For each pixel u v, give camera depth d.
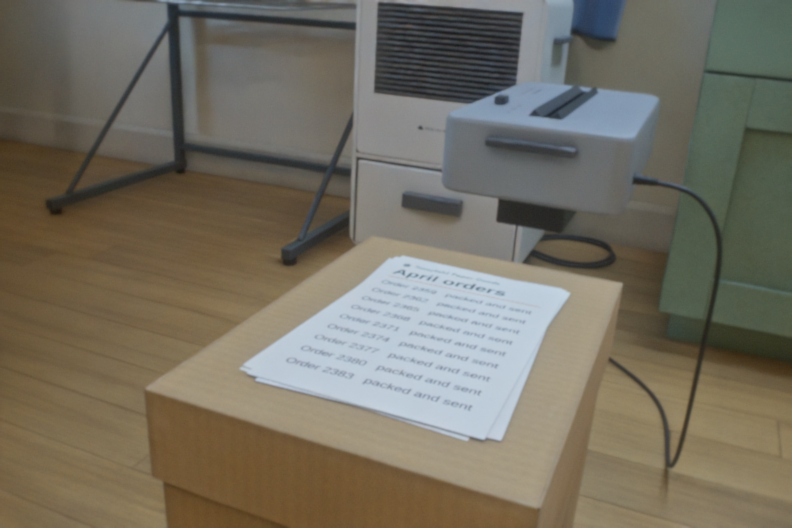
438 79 1.158
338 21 1.523
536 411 0.399
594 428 0.855
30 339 0.980
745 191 0.940
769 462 0.807
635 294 1.243
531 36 1.058
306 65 1.636
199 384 0.406
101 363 0.932
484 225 1.178
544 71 1.088
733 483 0.769
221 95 1.747
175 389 0.400
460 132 0.664
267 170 1.753
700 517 0.716
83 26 1.842
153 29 1.763
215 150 1.746
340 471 0.362
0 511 0.669
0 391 0.857
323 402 0.396
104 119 1.911
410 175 1.201
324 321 0.485
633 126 0.658
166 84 1.799
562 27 1.152
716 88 0.908
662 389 0.948
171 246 1.337
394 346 0.458
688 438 0.845
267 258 1.306
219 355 0.438
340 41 1.586
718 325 1.059
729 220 0.959
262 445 0.377
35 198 1.563
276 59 1.660
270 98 1.698
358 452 0.357
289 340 0.458
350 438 0.367
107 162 1.877
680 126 1.375
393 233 1.247
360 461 0.355
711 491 0.755
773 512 0.727
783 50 0.865
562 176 0.641
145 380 0.900
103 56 1.847
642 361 1.017
